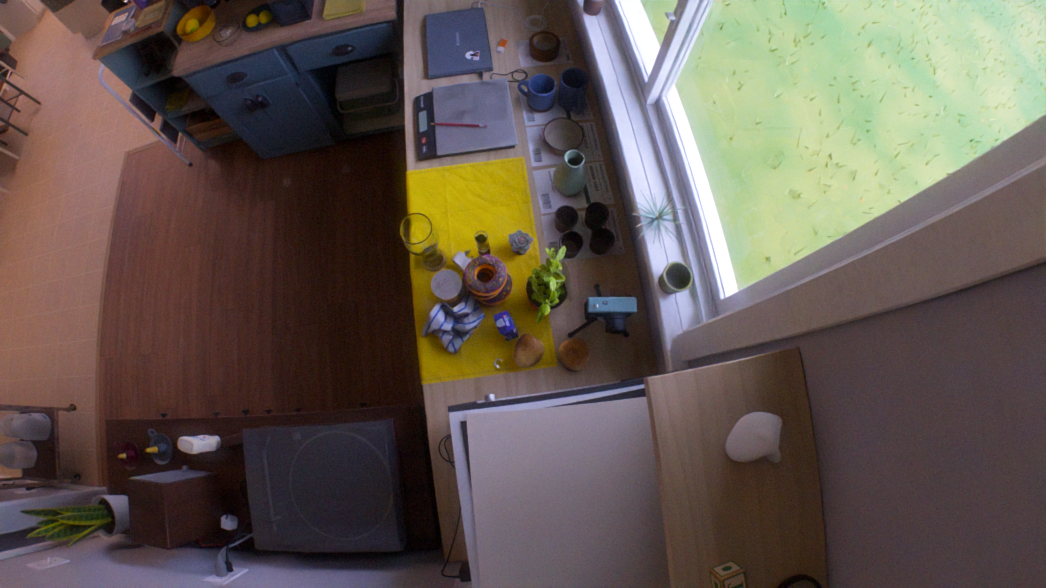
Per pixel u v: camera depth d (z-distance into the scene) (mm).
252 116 1826
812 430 471
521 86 1335
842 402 418
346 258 2122
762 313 559
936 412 282
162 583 752
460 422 693
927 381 294
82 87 2588
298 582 854
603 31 1128
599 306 953
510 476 666
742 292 779
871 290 347
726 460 467
